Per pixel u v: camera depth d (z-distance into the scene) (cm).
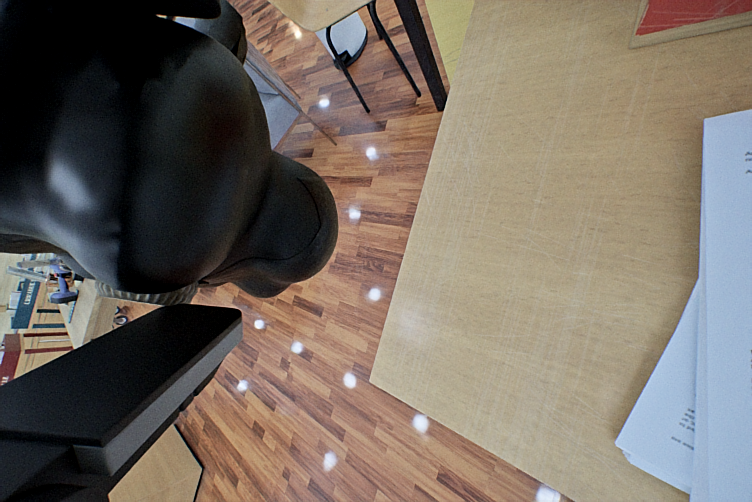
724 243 17.1
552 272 23.8
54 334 290.8
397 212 121.7
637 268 20.7
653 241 20.5
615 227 21.9
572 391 21.7
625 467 19.4
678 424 17.7
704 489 16.2
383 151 132.1
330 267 139.9
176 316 5.9
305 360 139.3
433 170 32.2
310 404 132.6
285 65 198.8
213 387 184.3
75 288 146.3
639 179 21.5
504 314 25.4
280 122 126.2
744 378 15.9
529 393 23.3
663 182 20.7
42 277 160.2
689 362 17.9
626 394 20.0
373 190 131.8
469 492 88.1
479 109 30.1
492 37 30.6
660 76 21.8
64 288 133.3
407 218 118.2
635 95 22.5
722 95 19.6
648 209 20.9
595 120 23.8
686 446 17.4
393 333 31.7
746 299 16.3
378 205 128.5
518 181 26.6
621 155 22.4
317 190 7.0
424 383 28.7
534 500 78.4
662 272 19.9
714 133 18.1
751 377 15.7
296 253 6.8
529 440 22.8
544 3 27.9
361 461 111.9
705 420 16.5
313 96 172.7
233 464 158.9
